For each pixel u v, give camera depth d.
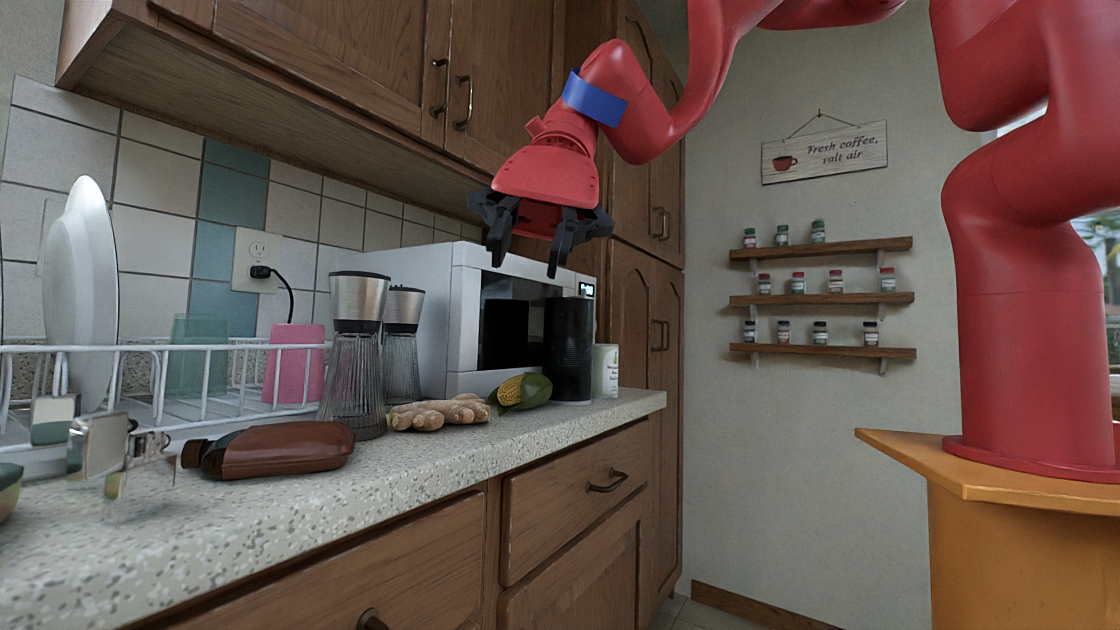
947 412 1.346
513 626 0.563
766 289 1.593
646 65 1.421
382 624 0.374
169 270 0.728
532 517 0.603
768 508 1.590
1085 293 0.361
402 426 0.526
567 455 0.690
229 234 0.802
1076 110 0.321
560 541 0.665
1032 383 0.369
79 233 0.424
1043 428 0.363
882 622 1.389
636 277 1.321
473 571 0.501
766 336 1.641
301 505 0.311
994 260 0.395
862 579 1.425
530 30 1.103
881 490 1.418
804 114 1.633
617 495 0.848
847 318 1.507
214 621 0.289
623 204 1.246
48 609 0.209
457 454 0.447
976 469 0.365
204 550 0.262
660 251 1.507
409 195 1.117
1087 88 0.317
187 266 0.748
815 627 1.474
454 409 0.569
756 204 1.699
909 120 1.458
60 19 0.632
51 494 0.314
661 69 1.549
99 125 0.660
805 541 1.519
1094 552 0.324
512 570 0.563
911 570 1.361
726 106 1.793
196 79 0.615
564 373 0.785
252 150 0.834
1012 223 0.398
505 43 1.014
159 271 0.717
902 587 1.370
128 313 0.684
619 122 0.491
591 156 0.468
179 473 0.366
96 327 0.413
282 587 0.326
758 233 1.686
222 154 0.795
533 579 0.605
